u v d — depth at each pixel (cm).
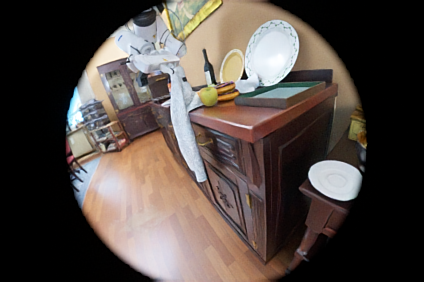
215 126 35.3
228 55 86.0
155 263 78.6
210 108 46.5
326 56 42.9
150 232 102.2
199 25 96.2
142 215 120.1
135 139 356.8
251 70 70.2
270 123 26.1
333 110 47.4
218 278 65.7
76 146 305.0
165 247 89.0
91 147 329.4
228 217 80.3
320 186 23.6
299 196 51.5
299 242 72.6
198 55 117.2
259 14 55.8
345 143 33.5
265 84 63.7
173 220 109.5
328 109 43.7
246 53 69.8
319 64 46.8
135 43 42.7
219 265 72.7
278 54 56.1
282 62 55.4
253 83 63.7
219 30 82.5
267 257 57.6
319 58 45.6
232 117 31.5
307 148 41.3
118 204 139.6
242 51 76.2
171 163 196.5
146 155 243.3
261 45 62.5
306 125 36.4
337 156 30.2
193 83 151.1
